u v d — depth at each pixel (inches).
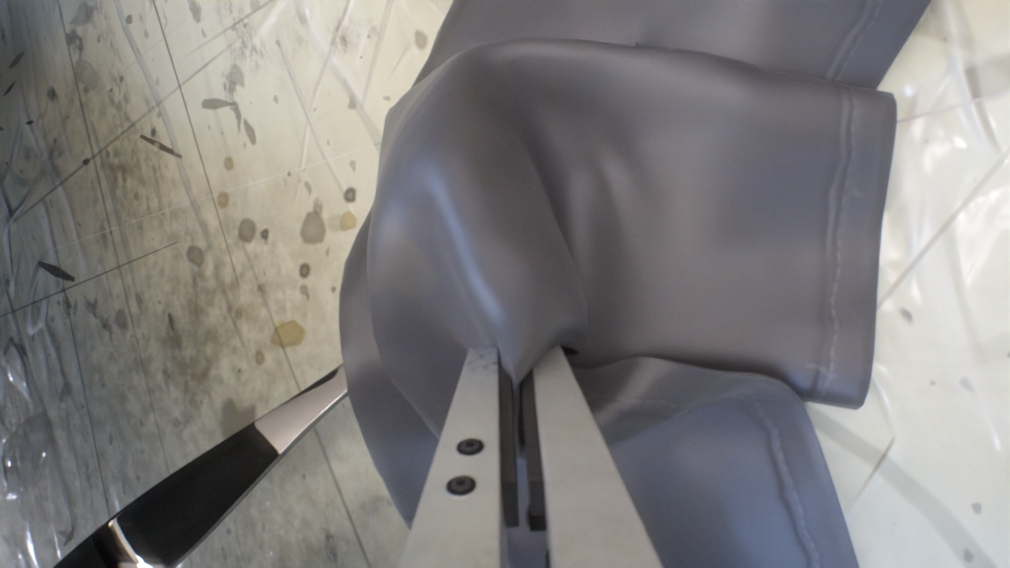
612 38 5.69
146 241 9.32
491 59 5.42
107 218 9.68
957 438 5.19
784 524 5.57
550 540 2.93
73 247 10.06
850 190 5.20
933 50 5.19
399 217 5.34
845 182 5.19
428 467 6.70
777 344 5.32
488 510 3.01
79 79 9.88
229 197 8.58
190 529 6.17
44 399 10.50
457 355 6.17
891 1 4.91
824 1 5.07
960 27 5.10
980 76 5.06
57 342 10.31
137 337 9.46
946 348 5.21
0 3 10.74
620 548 2.75
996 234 5.04
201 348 8.89
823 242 5.32
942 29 5.16
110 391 9.77
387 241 5.49
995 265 5.05
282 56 8.12
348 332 6.12
